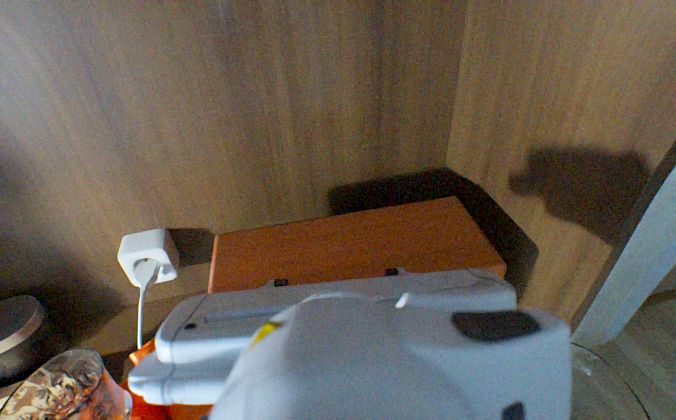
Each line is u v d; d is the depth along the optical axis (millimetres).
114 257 525
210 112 437
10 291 514
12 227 455
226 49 400
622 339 1281
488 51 415
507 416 115
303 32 409
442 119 525
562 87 321
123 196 472
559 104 329
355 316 122
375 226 430
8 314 475
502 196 448
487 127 449
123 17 353
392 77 468
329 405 81
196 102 426
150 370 173
